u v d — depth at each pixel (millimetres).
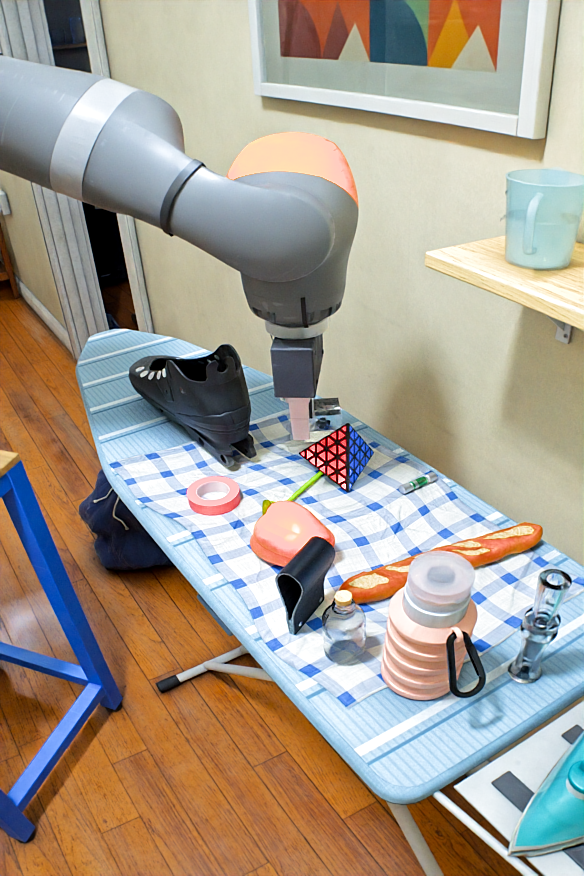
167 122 620
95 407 1125
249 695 1603
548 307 577
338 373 1239
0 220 3668
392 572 755
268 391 1148
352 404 1240
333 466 922
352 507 890
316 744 1485
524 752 605
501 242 702
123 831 1313
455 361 957
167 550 842
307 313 714
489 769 593
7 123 593
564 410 821
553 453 864
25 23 2201
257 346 1478
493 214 789
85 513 1995
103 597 1885
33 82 589
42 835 1303
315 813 1343
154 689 1622
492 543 787
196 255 1562
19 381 2972
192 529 862
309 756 1459
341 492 917
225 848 1282
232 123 1197
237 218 604
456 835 1288
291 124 1050
